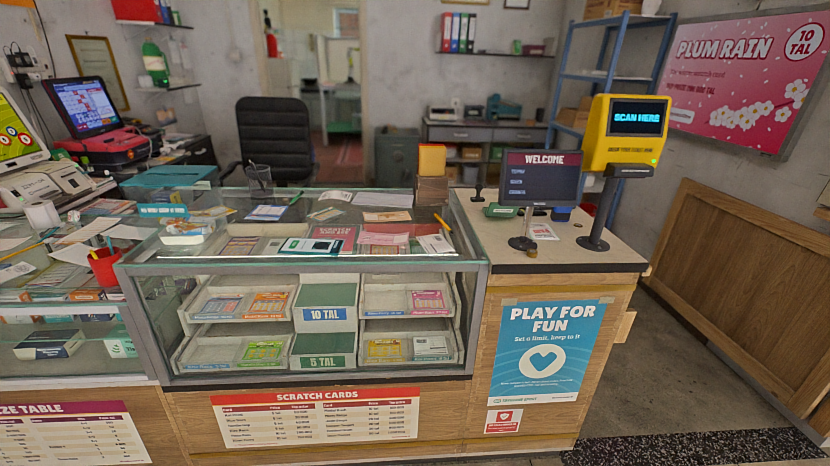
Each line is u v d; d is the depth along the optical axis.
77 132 1.772
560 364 1.082
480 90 3.699
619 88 2.619
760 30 1.601
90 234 1.164
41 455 1.085
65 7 2.049
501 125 3.418
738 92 1.701
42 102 1.910
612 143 0.829
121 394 0.998
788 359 1.466
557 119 2.890
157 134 2.253
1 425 1.015
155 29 2.854
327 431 1.139
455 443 1.215
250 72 3.457
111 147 1.794
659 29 2.236
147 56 2.637
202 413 1.058
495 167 4.068
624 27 2.087
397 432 1.169
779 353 1.500
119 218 1.265
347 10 6.422
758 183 1.647
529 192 0.857
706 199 1.828
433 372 1.056
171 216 0.841
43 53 1.916
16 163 1.394
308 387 1.043
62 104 1.716
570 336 1.032
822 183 1.406
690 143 2.012
